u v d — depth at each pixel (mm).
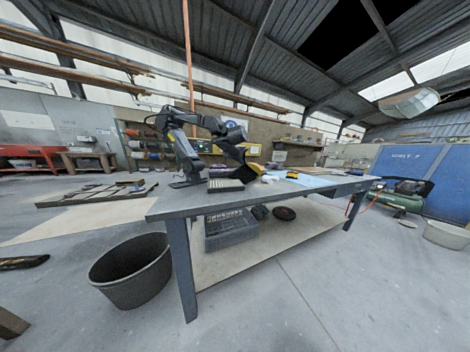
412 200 1500
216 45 2935
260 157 1153
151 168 3651
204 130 843
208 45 2935
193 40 2814
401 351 487
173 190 419
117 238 976
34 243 883
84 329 494
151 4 2170
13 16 2104
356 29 2608
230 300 619
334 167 7921
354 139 8606
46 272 696
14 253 798
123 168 3348
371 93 4921
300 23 2490
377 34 2701
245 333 510
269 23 2471
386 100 3789
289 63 3444
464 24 2344
